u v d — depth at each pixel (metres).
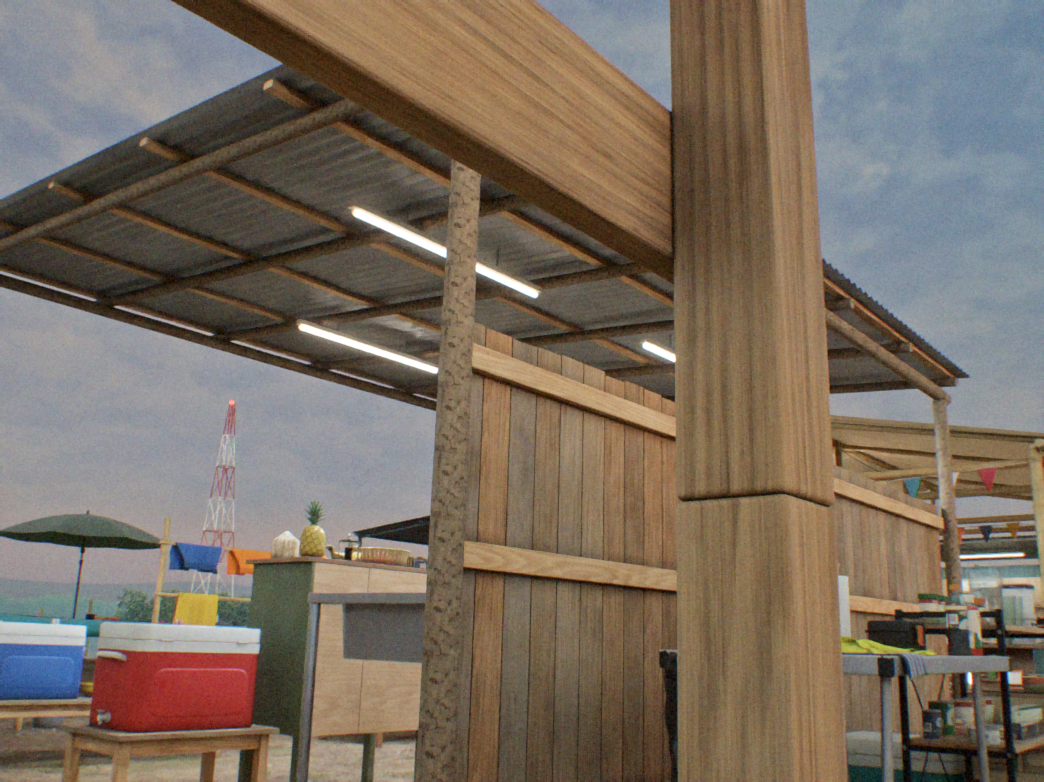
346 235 4.765
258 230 4.962
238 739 4.015
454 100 0.403
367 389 7.941
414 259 5.048
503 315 6.050
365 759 4.996
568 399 3.127
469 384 2.682
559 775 2.880
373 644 2.908
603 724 3.085
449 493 2.576
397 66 0.378
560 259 4.958
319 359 7.855
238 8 0.328
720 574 0.468
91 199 4.617
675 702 2.030
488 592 2.751
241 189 4.299
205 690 3.947
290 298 6.178
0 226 5.126
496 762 2.677
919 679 5.474
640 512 3.429
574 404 3.184
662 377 7.347
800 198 0.523
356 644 2.957
